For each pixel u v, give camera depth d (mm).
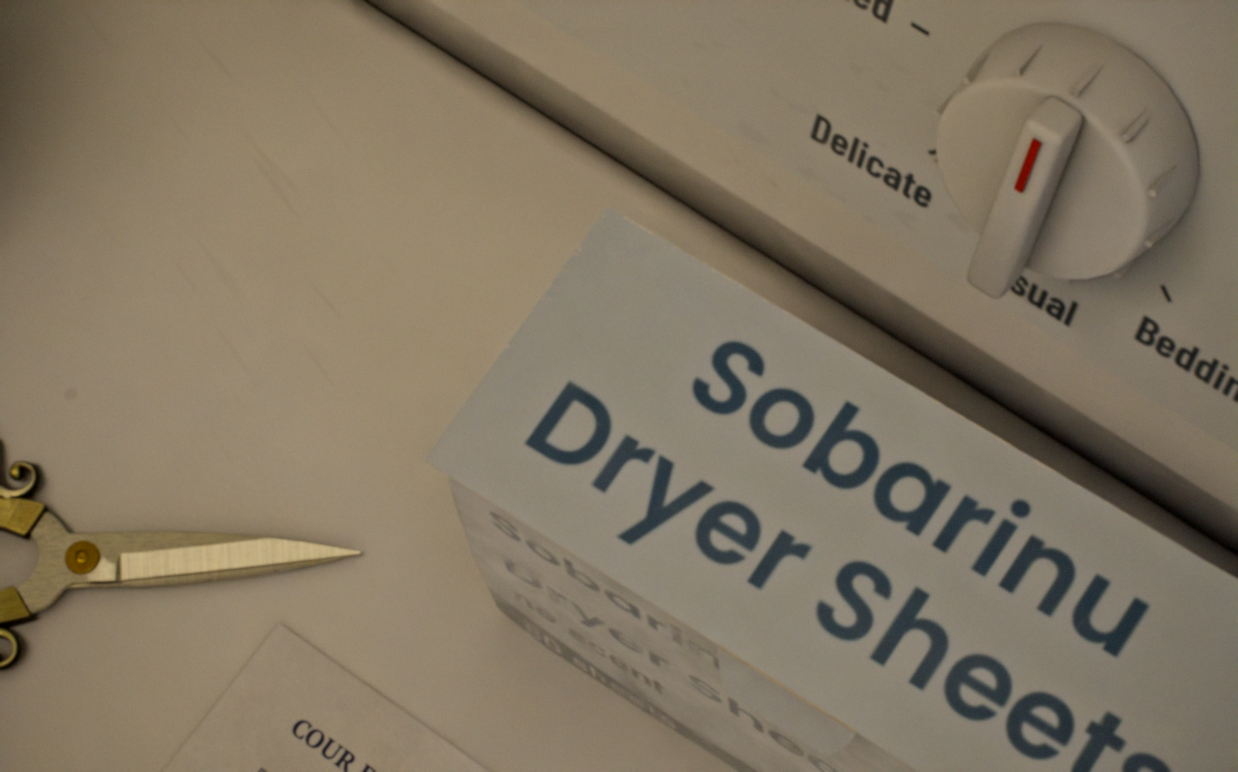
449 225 725
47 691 690
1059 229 625
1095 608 573
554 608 643
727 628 576
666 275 602
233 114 739
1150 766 562
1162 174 610
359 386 712
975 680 569
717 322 598
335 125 736
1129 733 564
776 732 616
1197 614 571
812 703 571
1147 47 610
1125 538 577
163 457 708
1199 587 573
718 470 587
